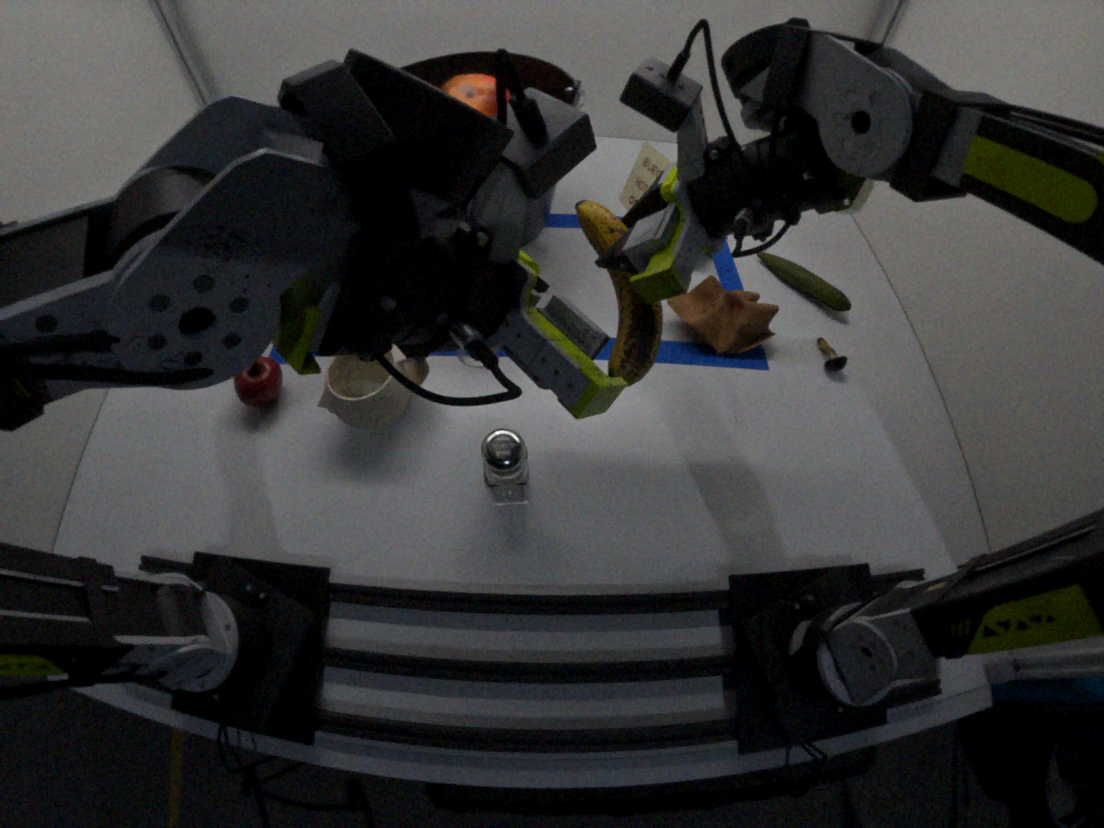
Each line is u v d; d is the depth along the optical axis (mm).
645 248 281
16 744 874
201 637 272
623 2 569
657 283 267
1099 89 222
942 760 934
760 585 422
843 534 469
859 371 572
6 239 84
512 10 590
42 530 428
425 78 583
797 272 614
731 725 367
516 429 529
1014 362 415
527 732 372
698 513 484
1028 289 381
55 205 407
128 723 982
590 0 570
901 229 612
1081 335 313
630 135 821
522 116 159
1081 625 113
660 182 323
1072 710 701
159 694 378
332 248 124
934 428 532
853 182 199
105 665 188
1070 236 92
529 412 538
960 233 483
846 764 972
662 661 398
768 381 561
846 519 477
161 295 96
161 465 504
